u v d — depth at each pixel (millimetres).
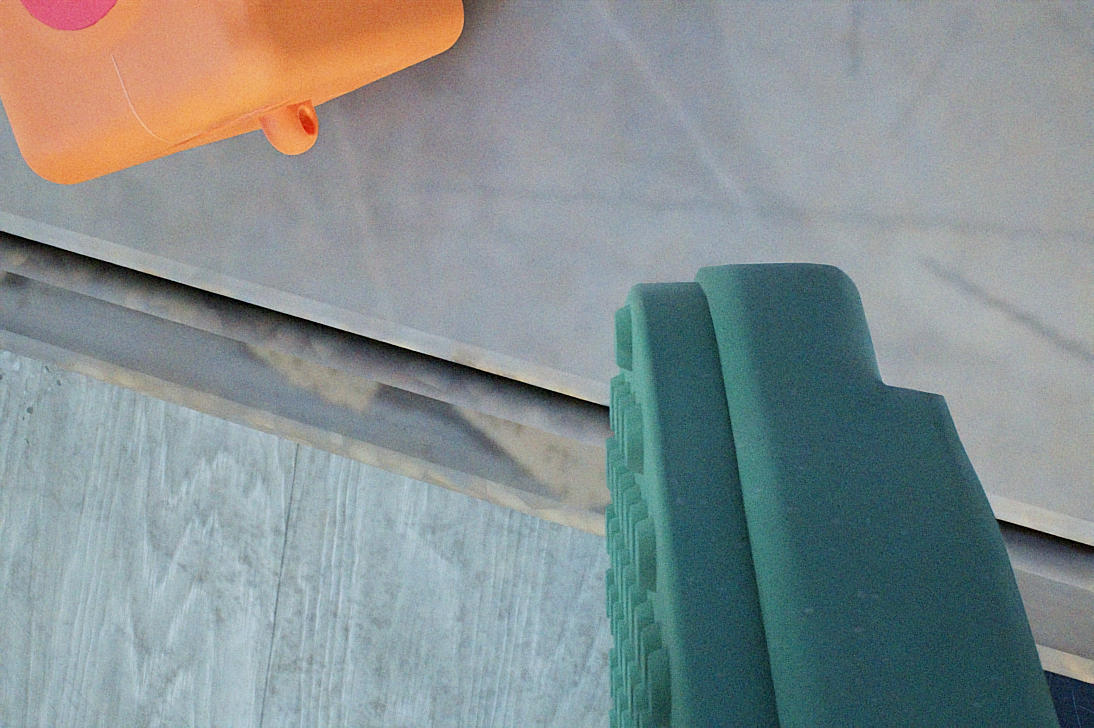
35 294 288
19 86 225
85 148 224
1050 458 243
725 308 104
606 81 253
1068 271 238
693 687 83
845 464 93
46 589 1301
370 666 1230
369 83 264
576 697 1187
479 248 263
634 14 250
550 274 261
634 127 253
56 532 1289
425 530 1199
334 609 1230
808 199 247
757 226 250
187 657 1274
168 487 1254
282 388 278
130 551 1273
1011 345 242
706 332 104
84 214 282
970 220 241
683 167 252
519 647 1193
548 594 1180
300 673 1248
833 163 245
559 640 1184
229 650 1262
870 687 81
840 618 85
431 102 261
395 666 1224
